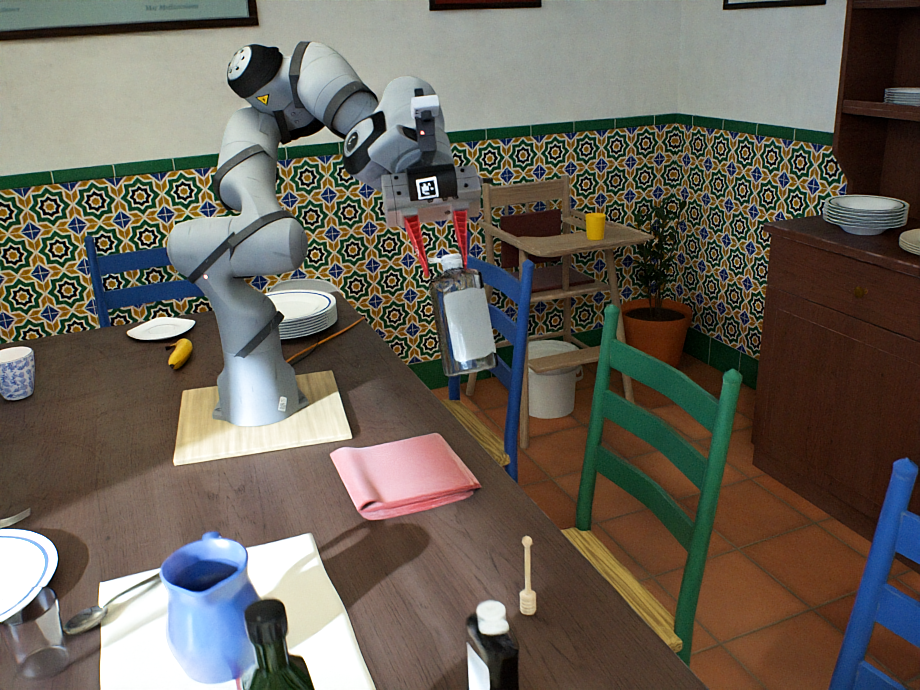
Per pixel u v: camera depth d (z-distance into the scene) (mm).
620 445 2973
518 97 3239
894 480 976
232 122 1533
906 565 2232
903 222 2279
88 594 1090
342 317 2142
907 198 2490
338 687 917
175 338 2044
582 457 2903
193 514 1272
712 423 1307
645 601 1484
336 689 914
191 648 895
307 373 1793
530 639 980
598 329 3741
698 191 3488
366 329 2046
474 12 3060
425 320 3393
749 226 3227
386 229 3199
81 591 1097
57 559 1137
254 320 1476
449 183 1123
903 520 979
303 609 1048
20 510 1299
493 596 1059
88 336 2086
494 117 3228
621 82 3390
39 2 2509
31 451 1493
